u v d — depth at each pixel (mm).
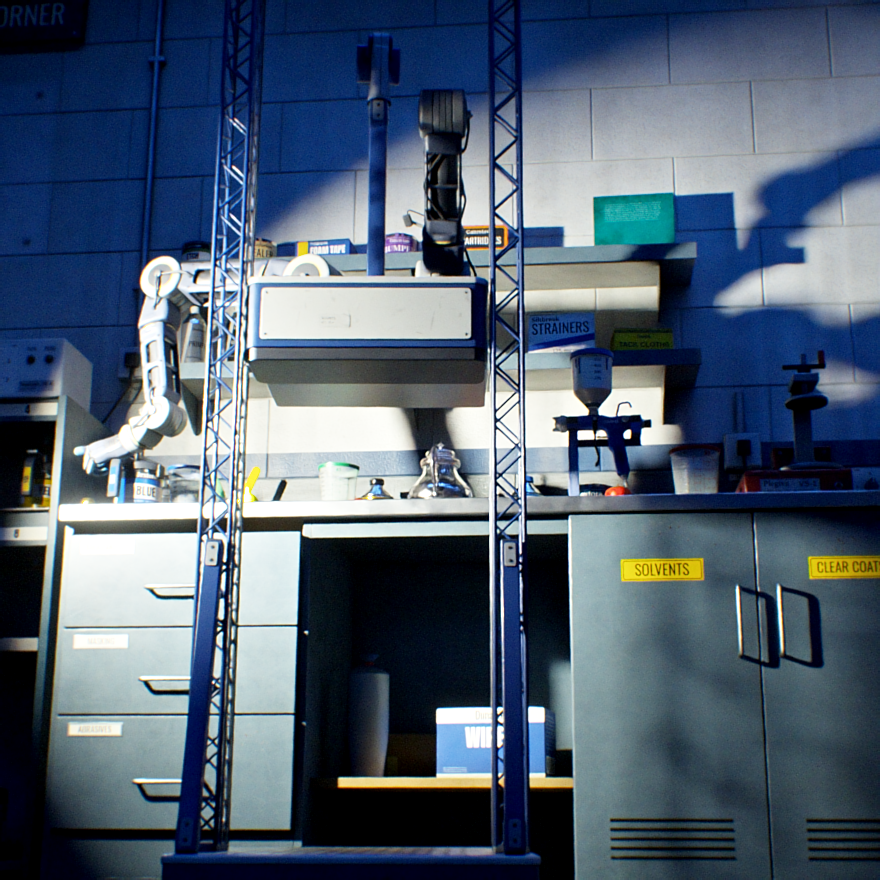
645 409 3584
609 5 3900
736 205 3706
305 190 3843
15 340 3453
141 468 3199
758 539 2879
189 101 3952
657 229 3566
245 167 2581
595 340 3498
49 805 2901
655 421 3573
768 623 2832
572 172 3778
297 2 4002
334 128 3884
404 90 3893
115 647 2952
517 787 2186
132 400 3730
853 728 2762
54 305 3826
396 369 2531
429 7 3955
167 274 3002
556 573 3478
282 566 2964
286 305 2500
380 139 2840
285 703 2887
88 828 2859
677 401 3581
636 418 3203
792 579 2851
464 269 2876
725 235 3687
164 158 3912
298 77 3937
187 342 3581
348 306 2499
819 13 3830
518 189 2570
